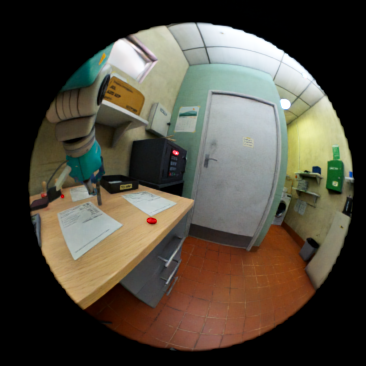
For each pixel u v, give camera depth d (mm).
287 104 658
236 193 912
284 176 669
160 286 268
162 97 676
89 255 57
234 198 925
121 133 386
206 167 968
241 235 944
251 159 812
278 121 570
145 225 198
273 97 483
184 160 873
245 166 844
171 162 630
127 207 254
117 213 205
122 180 523
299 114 633
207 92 769
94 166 96
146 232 176
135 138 616
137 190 438
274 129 644
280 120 554
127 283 92
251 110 692
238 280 498
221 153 903
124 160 582
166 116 775
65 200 113
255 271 556
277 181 709
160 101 683
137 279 126
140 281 135
